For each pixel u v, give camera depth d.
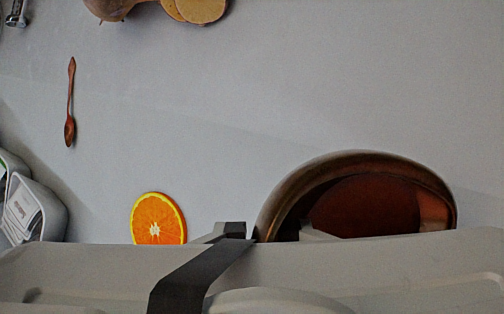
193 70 0.380
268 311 0.081
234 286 0.114
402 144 0.288
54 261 0.128
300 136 0.329
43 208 0.430
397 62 0.287
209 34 0.369
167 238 0.395
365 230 0.227
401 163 0.193
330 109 0.315
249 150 0.353
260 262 0.128
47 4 0.518
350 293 0.110
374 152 0.188
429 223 0.230
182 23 0.385
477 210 0.261
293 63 0.329
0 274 0.110
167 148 0.398
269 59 0.340
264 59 0.342
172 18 0.371
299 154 0.330
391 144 0.293
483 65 0.254
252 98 0.349
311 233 0.172
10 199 0.462
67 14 0.488
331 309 0.083
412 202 0.226
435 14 0.269
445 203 0.221
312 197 0.211
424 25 0.274
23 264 0.123
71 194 0.485
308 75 0.323
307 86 0.324
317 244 0.139
